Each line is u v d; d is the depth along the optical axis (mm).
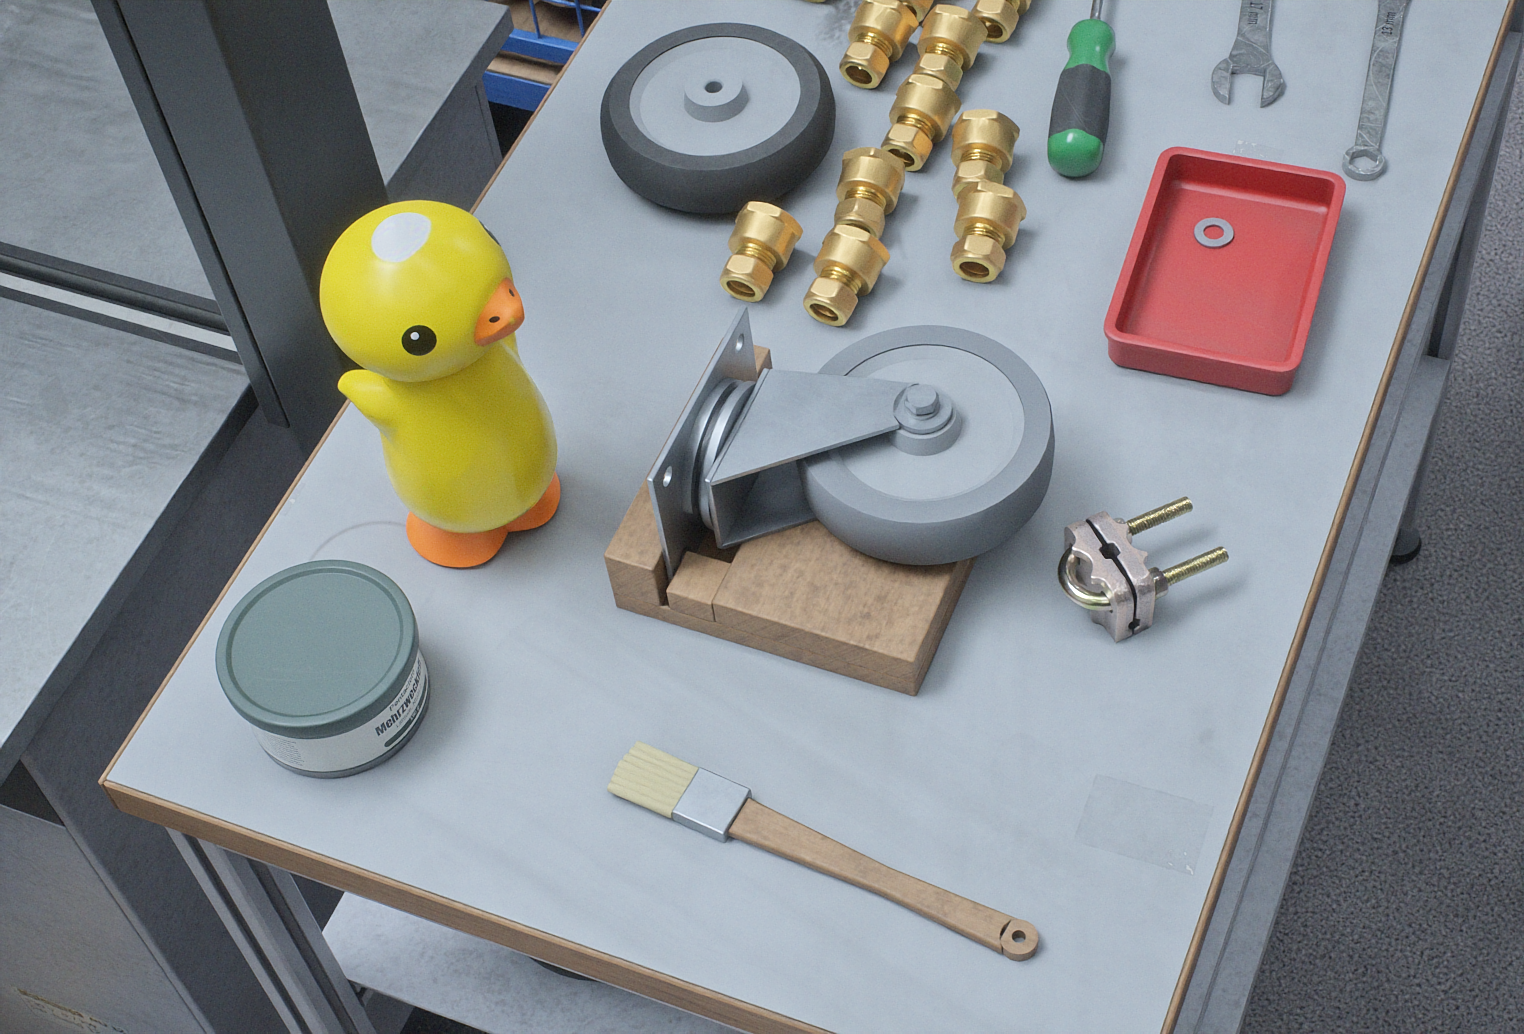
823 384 1050
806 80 1231
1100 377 1144
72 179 1431
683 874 1000
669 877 1000
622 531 1059
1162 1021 943
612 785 1021
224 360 1332
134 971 1491
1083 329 1163
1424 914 1932
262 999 1584
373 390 1024
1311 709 1731
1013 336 1164
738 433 1038
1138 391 1137
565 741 1044
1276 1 1292
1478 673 2065
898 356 1074
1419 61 1256
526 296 1207
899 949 971
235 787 1044
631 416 1153
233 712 1068
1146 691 1035
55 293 1392
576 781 1032
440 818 1026
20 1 1535
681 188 1203
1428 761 2017
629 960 978
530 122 1284
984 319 1172
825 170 1243
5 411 1322
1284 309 1155
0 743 1189
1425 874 1954
